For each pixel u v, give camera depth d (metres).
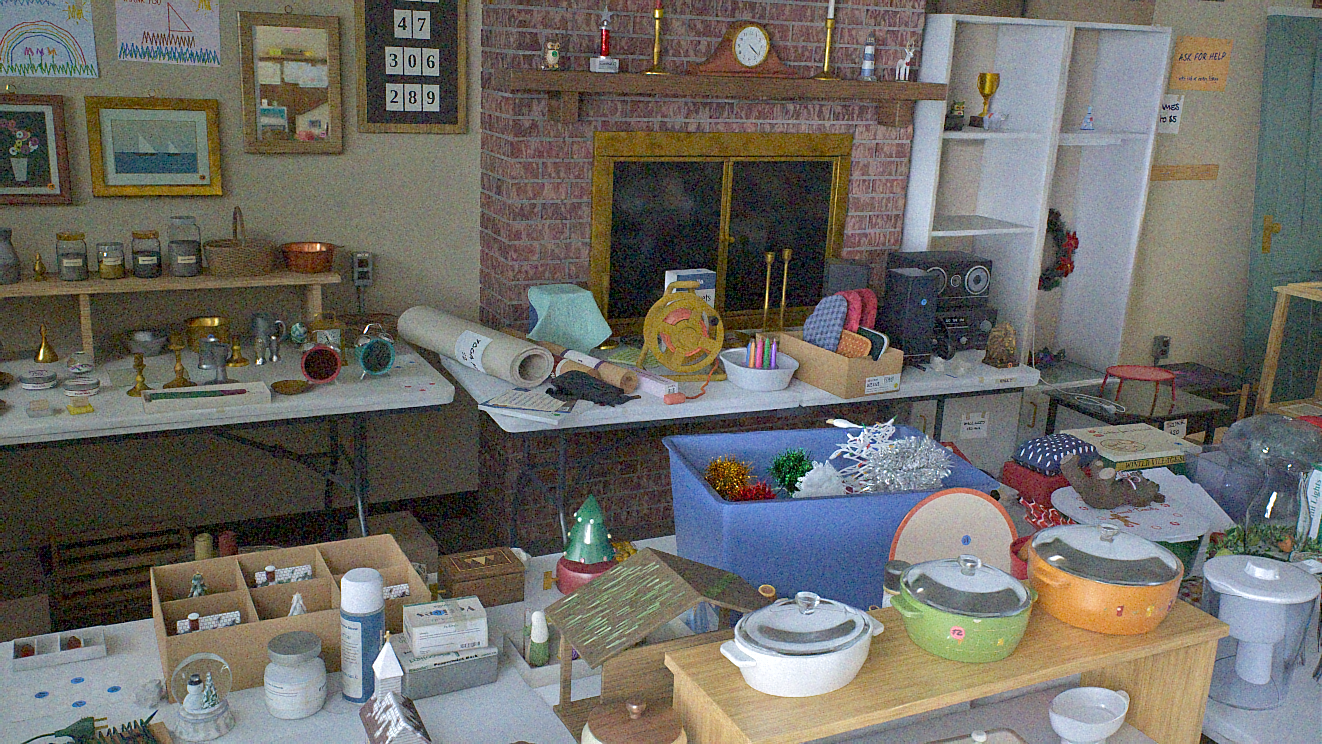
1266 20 5.590
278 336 3.773
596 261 4.030
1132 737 1.849
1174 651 1.793
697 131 4.096
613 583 1.783
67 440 3.050
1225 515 2.665
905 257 4.122
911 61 4.414
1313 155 5.749
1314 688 2.026
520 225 3.898
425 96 3.929
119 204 3.627
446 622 1.853
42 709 1.780
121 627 2.024
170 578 2.015
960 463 2.274
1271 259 5.719
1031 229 4.807
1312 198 5.788
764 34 3.983
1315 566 1.998
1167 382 5.459
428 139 3.990
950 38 4.360
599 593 1.772
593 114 3.909
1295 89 5.637
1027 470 2.742
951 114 4.633
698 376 3.612
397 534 3.746
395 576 2.059
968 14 4.489
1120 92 5.075
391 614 1.932
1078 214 5.330
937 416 4.058
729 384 3.610
